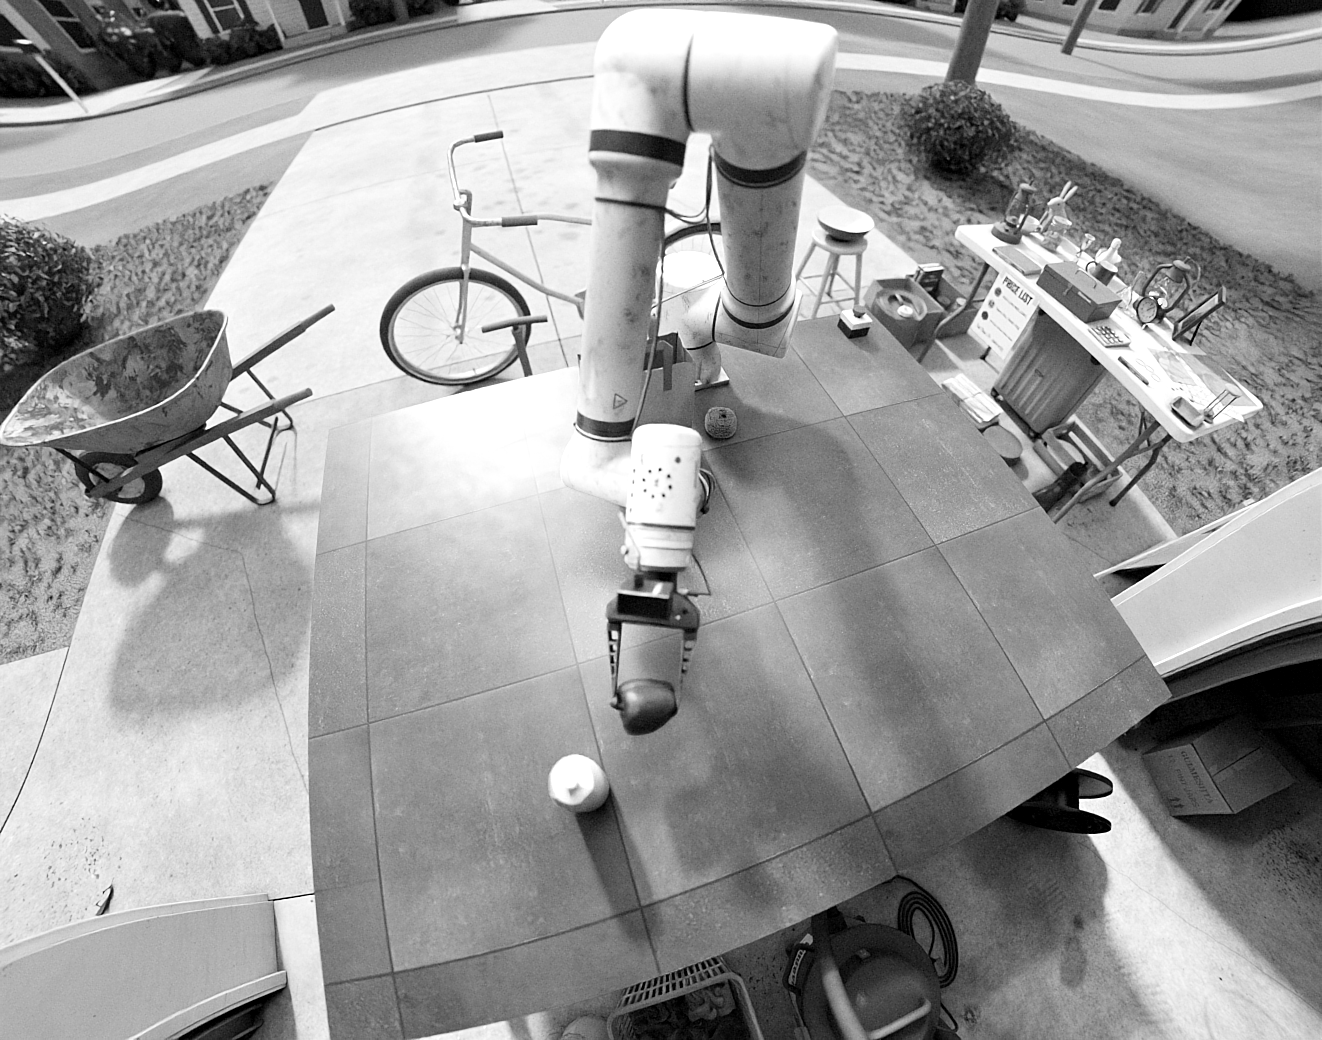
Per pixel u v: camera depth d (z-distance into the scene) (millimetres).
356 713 808
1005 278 1624
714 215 1885
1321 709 1183
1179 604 1028
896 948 876
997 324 1725
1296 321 2909
